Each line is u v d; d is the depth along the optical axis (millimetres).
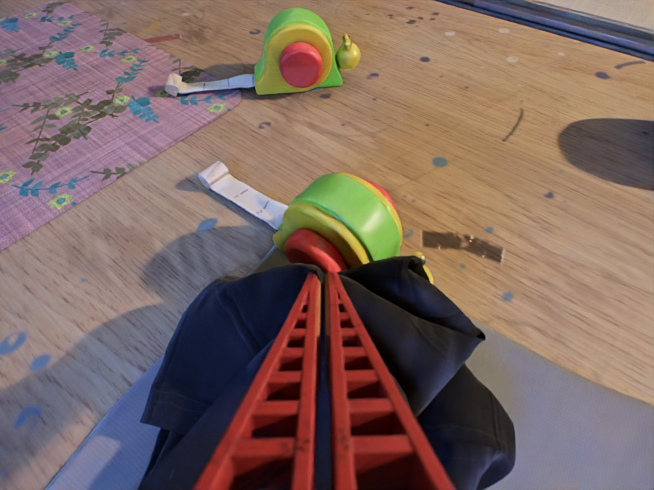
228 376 163
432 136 311
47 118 332
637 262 232
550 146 301
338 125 322
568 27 449
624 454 168
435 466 58
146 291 224
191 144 309
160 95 352
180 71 378
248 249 242
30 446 174
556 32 451
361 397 81
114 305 218
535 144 303
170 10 476
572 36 444
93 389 189
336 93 353
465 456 151
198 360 170
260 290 154
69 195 272
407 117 328
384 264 163
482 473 151
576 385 186
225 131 319
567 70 373
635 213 257
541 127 317
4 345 204
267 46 314
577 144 302
